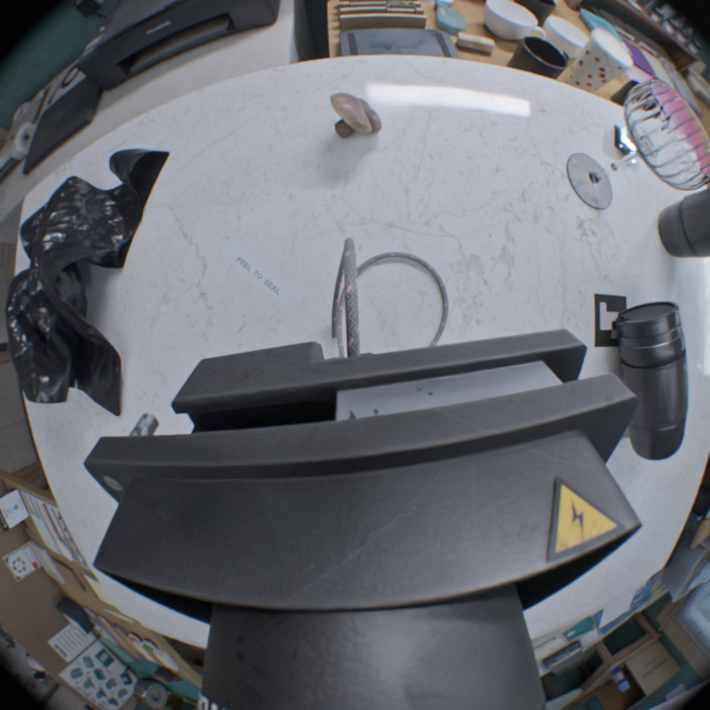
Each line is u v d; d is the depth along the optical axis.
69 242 0.169
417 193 0.234
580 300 0.244
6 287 0.870
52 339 0.205
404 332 0.251
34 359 0.193
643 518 0.283
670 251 0.222
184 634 0.329
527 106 0.214
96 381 0.250
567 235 0.235
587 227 0.233
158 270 0.245
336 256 0.243
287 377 0.053
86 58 0.171
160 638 0.465
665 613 0.675
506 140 0.223
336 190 0.235
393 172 0.232
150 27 0.188
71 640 0.376
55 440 0.277
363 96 0.219
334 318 0.240
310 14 0.459
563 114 0.213
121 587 0.318
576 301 0.244
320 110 0.222
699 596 0.499
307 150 0.229
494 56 0.299
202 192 0.234
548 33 0.241
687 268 0.232
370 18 0.264
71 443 0.276
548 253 0.239
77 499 0.290
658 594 0.631
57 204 0.162
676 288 0.237
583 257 0.238
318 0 0.403
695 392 0.255
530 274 0.242
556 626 0.320
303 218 0.239
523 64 0.263
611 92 0.291
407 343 0.252
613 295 0.242
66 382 0.214
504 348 0.051
